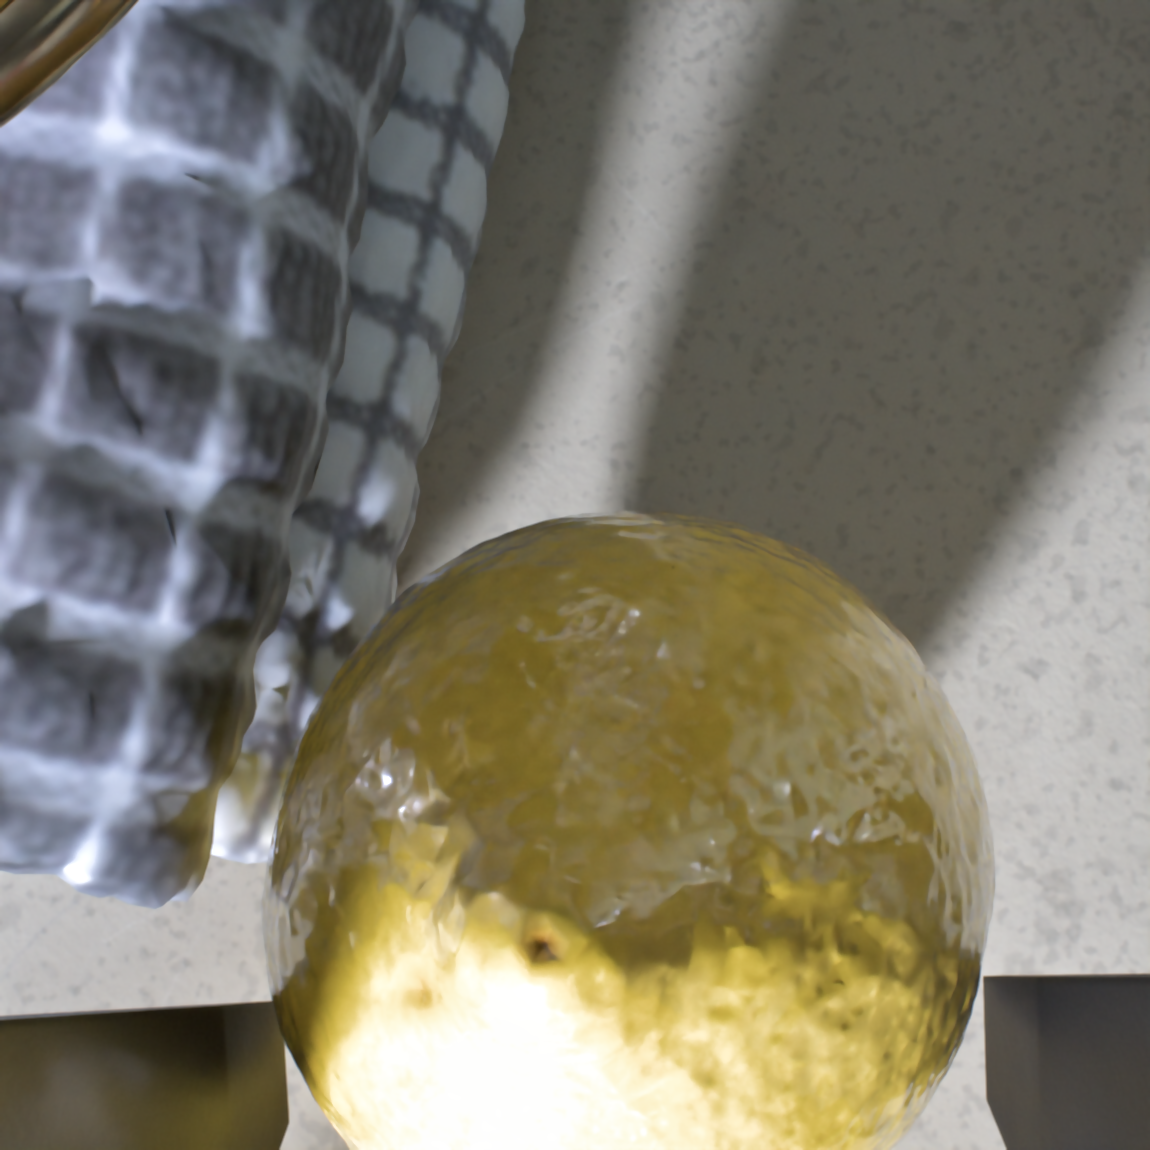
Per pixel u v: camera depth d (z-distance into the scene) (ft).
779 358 0.533
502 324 0.547
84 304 0.333
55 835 0.329
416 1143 0.280
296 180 0.354
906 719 0.298
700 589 0.295
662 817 0.258
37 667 0.321
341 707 0.308
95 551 0.324
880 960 0.274
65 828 0.329
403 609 0.324
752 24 0.551
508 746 0.269
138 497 0.330
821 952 0.266
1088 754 0.503
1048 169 0.531
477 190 0.483
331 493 0.442
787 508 0.526
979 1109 0.492
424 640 0.301
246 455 0.344
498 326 0.547
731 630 0.288
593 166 0.551
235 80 0.341
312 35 0.358
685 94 0.551
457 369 0.546
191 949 0.529
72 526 0.321
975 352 0.526
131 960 0.530
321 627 0.443
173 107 0.336
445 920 0.252
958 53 0.541
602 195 0.549
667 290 0.541
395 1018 0.271
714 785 0.265
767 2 0.552
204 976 0.527
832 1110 0.275
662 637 0.283
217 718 0.350
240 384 0.343
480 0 0.477
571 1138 0.263
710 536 0.322
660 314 0.540
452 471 0.541
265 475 0.351
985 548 0.516
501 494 0.538
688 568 0.301
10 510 0.320
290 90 0.352
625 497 0.533
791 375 0.532
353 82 0.375
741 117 0.547
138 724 0.335
